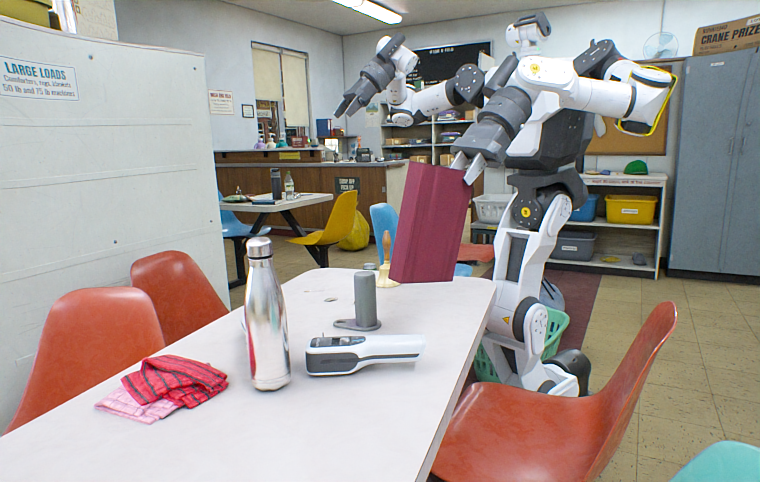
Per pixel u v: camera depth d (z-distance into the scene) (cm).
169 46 570.0
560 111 129.7
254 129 710.4
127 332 119.4
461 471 102.3
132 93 152.1
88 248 144.0
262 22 705.3
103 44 141.8
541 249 141.8
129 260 156.8
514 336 143.7
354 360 85.6
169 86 164.2
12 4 132.5
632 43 674.3
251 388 83.8
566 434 117.0
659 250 374.0
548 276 400.8
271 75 740.3
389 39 146.1
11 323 126.5
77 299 119.2
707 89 340.6
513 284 144.0
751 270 352.0
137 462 64.3
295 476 61.2
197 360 95.4
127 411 75.4
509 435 117.5
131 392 79.0
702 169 353.0
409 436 68.7
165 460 64.7
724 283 365.1
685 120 351.3
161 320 152.6
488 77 140.8
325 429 71.1
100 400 78.6
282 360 81.4
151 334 118.3
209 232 185.4
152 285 151.6
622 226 383.8
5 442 70.1
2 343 125.2
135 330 119.2
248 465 63.6
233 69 664.4
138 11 528.9
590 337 278.4
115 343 119.6
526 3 697.0
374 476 60.8
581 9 695.5
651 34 660.6
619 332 283.5
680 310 313.5
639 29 666.1
